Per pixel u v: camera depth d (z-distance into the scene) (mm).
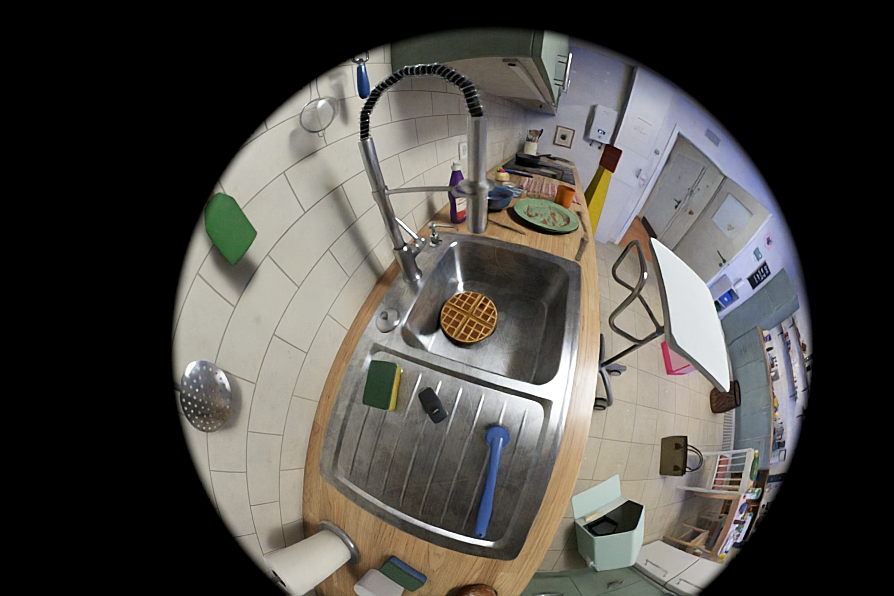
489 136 590
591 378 367
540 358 535
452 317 548
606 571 506
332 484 239
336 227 237
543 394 350
